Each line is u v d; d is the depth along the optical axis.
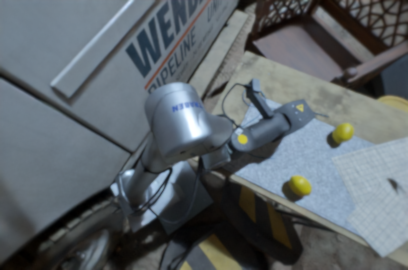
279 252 0.784
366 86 1.419
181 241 1.097
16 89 0.297
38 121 0.352
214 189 1.300
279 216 1.058
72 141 0.451
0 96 0.282
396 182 0.534
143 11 0.462
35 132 0.357
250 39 1.237
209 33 0.975
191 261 0.892
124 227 1.145
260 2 1.010
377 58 0.864
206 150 0.186
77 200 0.574
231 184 1.076
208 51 1.225
